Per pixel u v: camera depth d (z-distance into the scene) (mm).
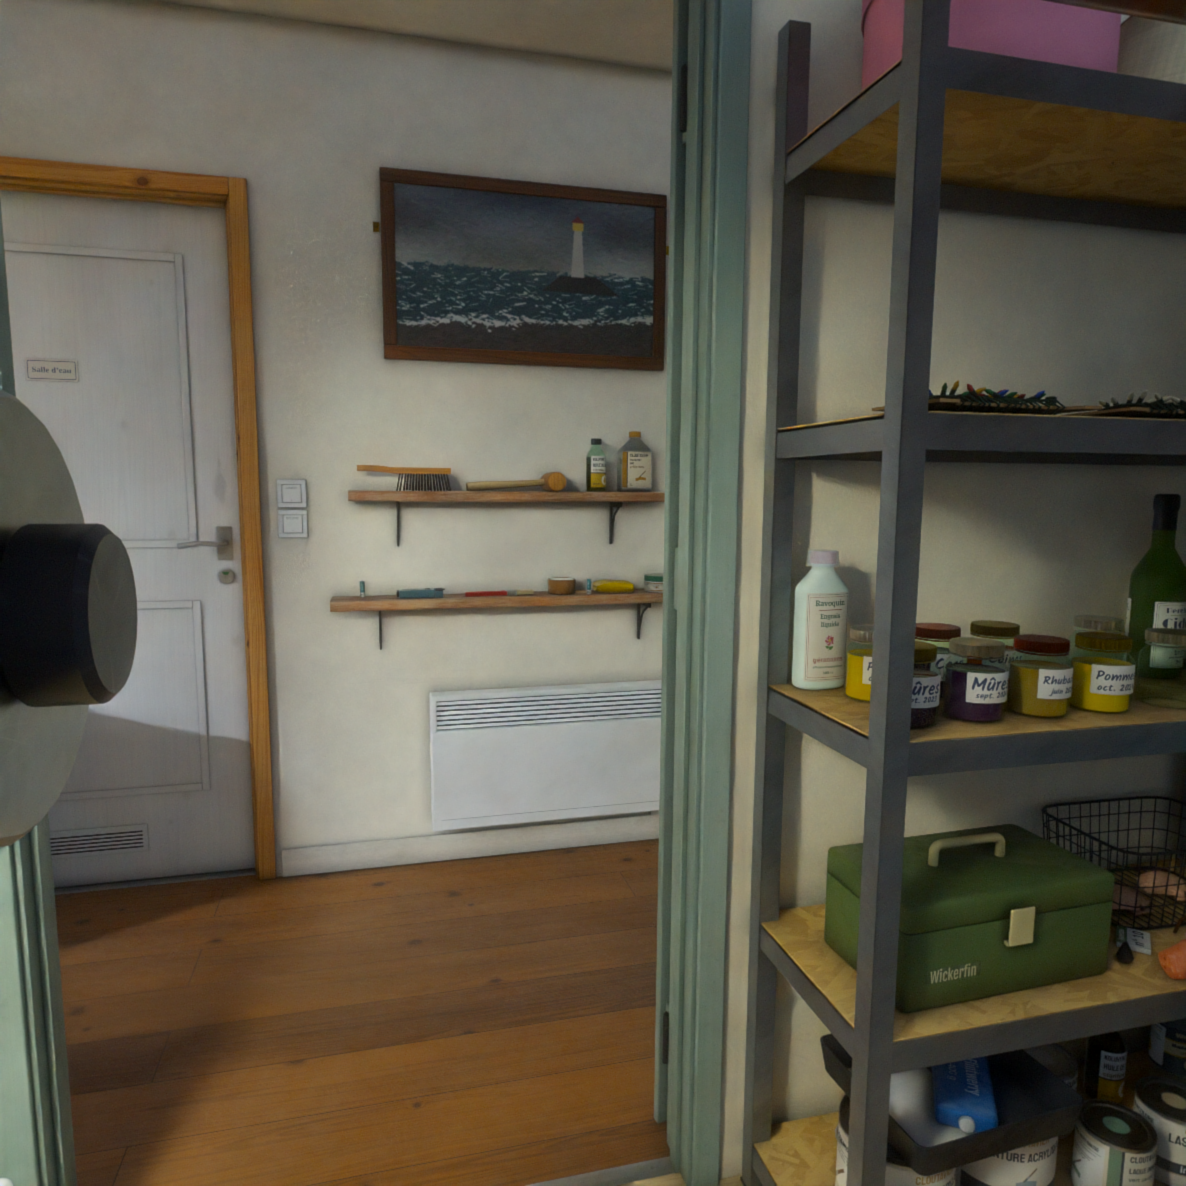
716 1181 1444
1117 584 1519
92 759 2474
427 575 2592
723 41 1207
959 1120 1222
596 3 2229
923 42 914
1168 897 1451
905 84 941
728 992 1420
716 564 1304
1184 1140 1316
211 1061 1754
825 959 1258
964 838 1238
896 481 976
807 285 1300
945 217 1344
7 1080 1137
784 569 1298
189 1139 1544
